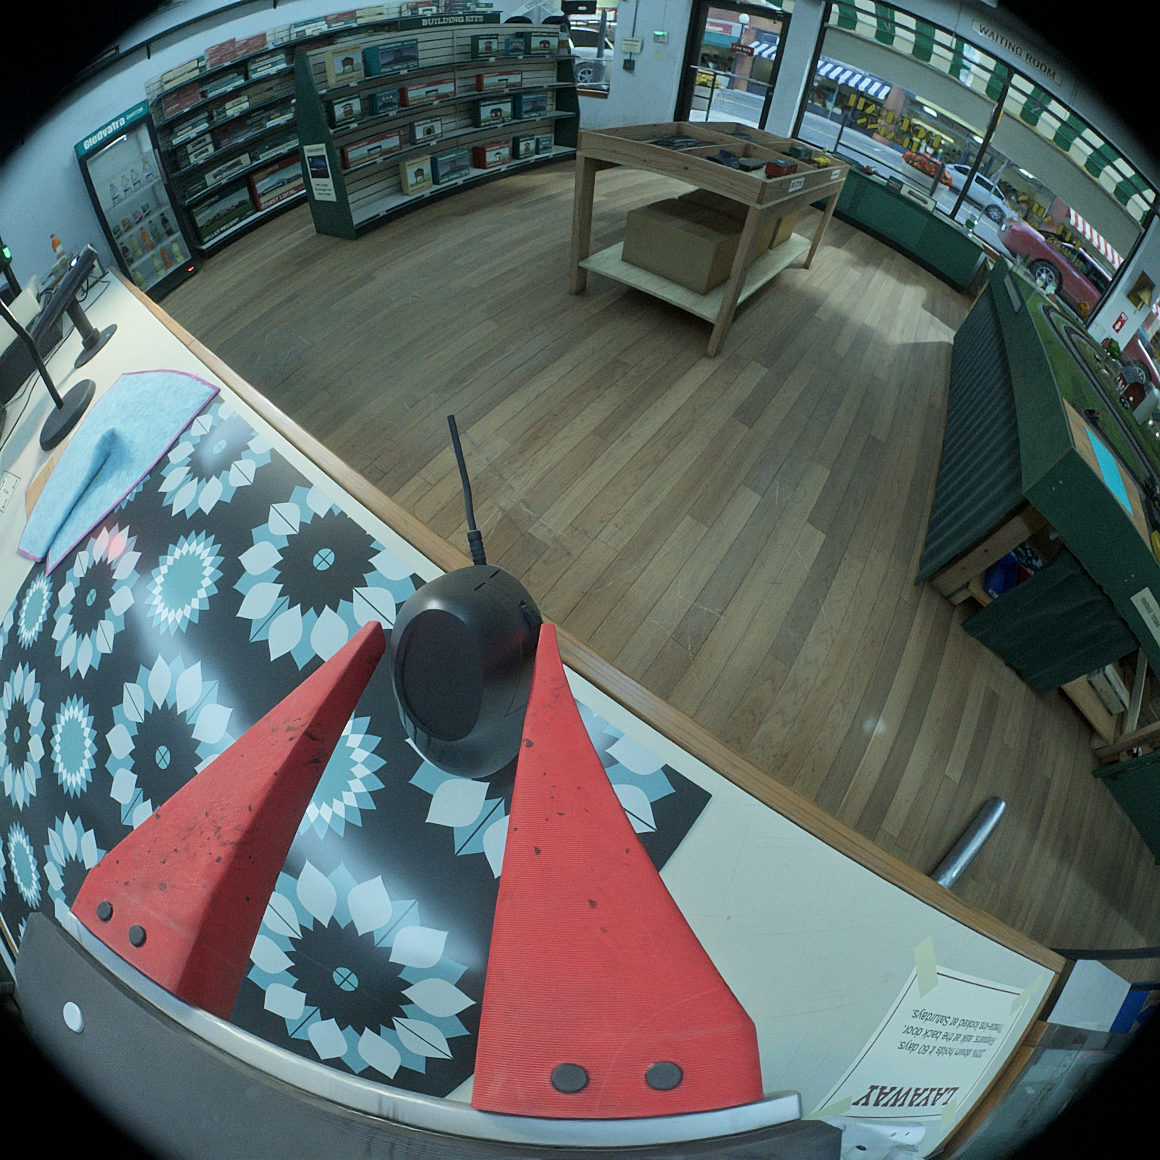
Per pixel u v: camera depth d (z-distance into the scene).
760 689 1.201
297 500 0.298
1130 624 0.680
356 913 0.193
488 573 0.144
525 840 0.069
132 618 0.249
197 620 0.255
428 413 1.543
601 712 0.253
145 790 0.200
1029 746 1.129
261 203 2.401
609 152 1.219
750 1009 0.179
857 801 1.072
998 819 0.945
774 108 2.634
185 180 1.745
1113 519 0.612
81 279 0.303
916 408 1.803
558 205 2.456
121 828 0.183
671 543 1.373
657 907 0.058
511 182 2.689
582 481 1.448
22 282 0.939
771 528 1.422
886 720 1.173
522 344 1.729
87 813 0.179
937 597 1.362
